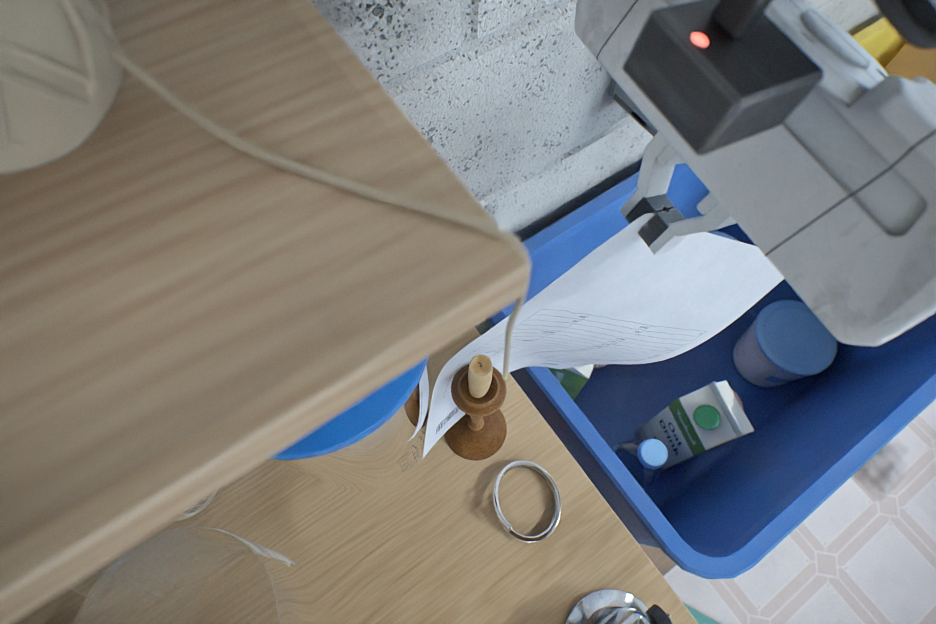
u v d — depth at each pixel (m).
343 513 0.503
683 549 0.527
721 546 0.564
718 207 0.250
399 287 0.143
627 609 0.449
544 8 0.420
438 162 0.160
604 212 0.695
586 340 0.422
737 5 0.165
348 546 0.492
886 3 0.142
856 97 0.196
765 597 1.259
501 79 0.446
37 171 0.155
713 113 0.165
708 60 0.163
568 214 0.682
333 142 0.162
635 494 0.546
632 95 0.260
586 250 0.750
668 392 0.929
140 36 0.177
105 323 0.137
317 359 0.135
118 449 0.125
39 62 0.126
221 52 0.175
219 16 0.182
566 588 0.484
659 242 0.277
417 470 0.521
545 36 0.437
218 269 0.144
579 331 0.398
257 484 0.512
